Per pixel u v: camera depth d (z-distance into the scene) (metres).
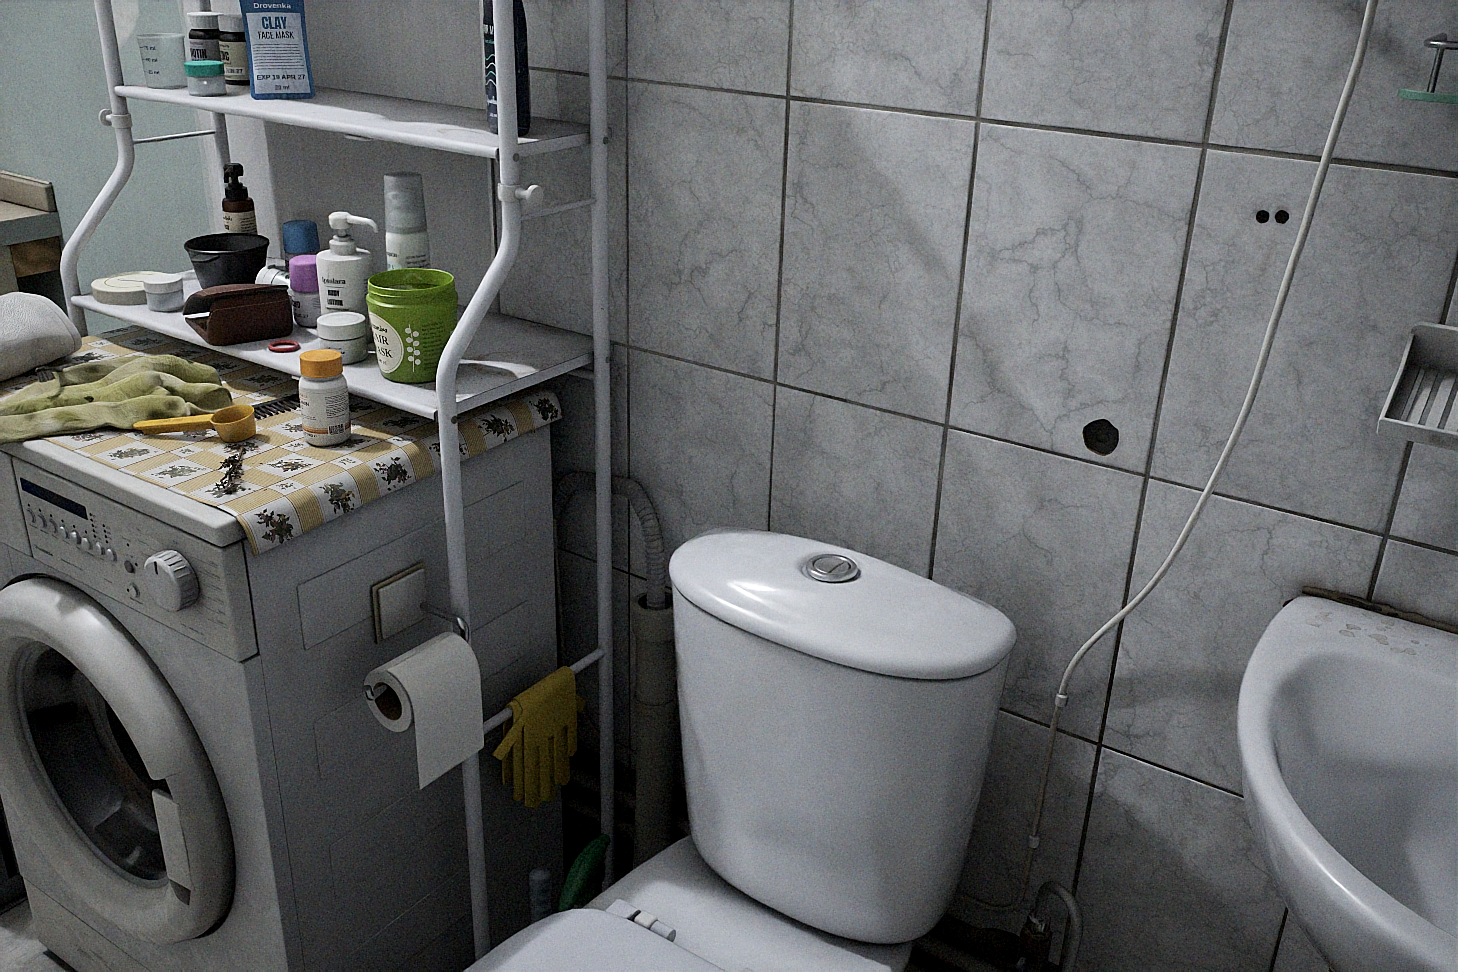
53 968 1.802
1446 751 1.009
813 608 1.227
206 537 1.188
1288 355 1.101
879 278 1.303
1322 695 1.033
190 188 1.929
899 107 1.231
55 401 1.368
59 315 1.551
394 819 1.477
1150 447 1.200
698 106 1.359
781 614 1.235
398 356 1.364
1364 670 1.050
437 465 1.369
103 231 2.102
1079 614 1.298
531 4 1.441
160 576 1.216
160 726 1.324
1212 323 1.129
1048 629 1.324
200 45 1.656
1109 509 1.242
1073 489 1.256
